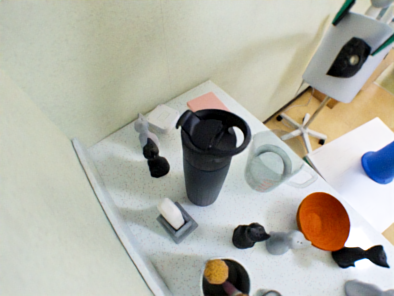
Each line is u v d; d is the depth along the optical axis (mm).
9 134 170
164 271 328
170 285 316
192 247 354
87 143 459
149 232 367
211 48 516
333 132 1507
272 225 378
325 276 322
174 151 469
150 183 423
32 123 246
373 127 639
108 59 346
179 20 385
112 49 336
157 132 497
